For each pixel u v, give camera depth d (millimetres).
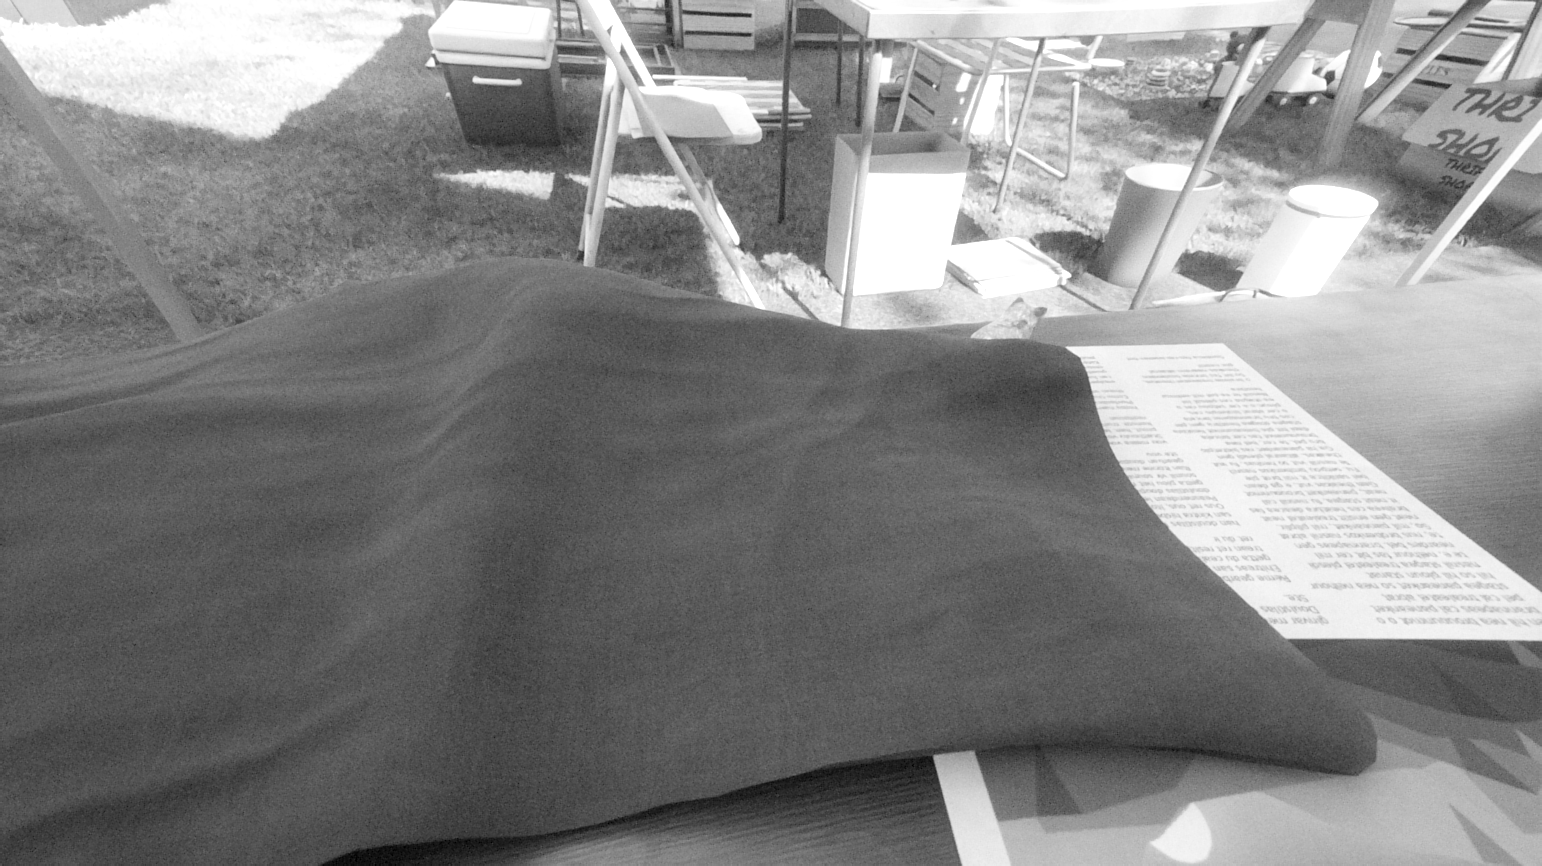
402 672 130
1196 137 3199
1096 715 137
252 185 2176
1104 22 1316
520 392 185
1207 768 150
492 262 272
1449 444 245
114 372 232
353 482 174
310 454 178
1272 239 1881
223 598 146
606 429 194
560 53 3895
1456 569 200
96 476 161
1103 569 168
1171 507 212
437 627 136
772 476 190
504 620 143
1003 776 145
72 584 145
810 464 195
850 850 133
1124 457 229
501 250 1955
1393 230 2375
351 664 136
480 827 124
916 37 1255
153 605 143
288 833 118
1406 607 188
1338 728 145
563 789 134
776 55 4357
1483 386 275
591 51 3999
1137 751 151
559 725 140
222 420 179
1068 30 1309
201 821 121
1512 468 237
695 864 130
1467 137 2564
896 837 135
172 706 132
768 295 1855
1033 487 209
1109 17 1313
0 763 124
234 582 148
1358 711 151
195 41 3320
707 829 135
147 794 123
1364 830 144
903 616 153
